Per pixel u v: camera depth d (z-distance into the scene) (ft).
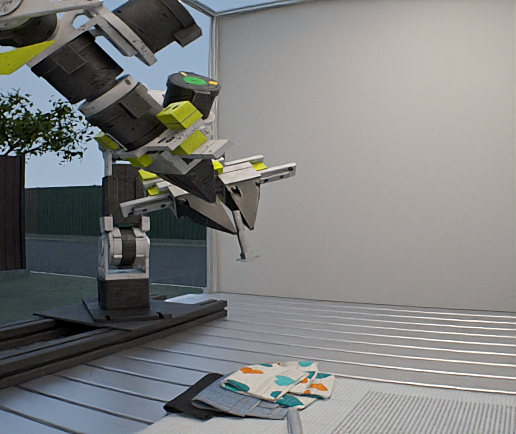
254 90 4.363
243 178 1.844
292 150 4.225
